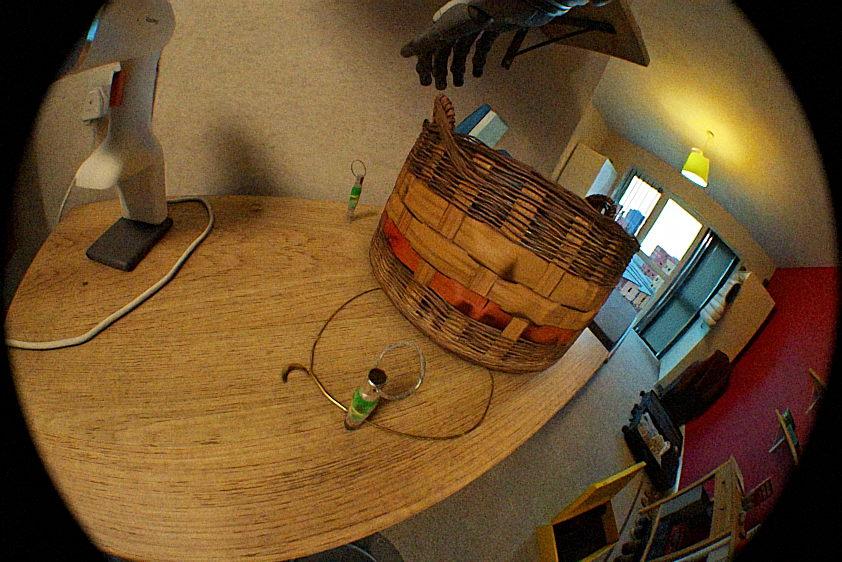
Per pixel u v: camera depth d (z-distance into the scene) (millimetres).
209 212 260
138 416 82
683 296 2398
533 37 348
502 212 185
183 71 163
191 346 144
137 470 57
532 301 202
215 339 160
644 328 2903
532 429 212
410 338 252
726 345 1332
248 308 198
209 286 192
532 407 235
